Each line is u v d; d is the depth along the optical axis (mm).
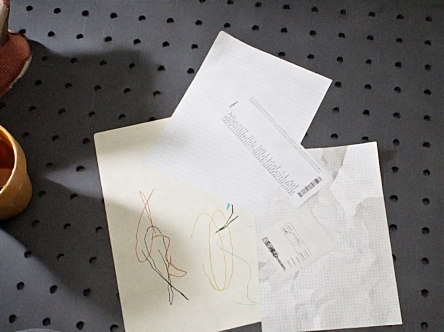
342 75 1051
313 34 1092
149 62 1057
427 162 997
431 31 1082
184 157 996
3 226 956
